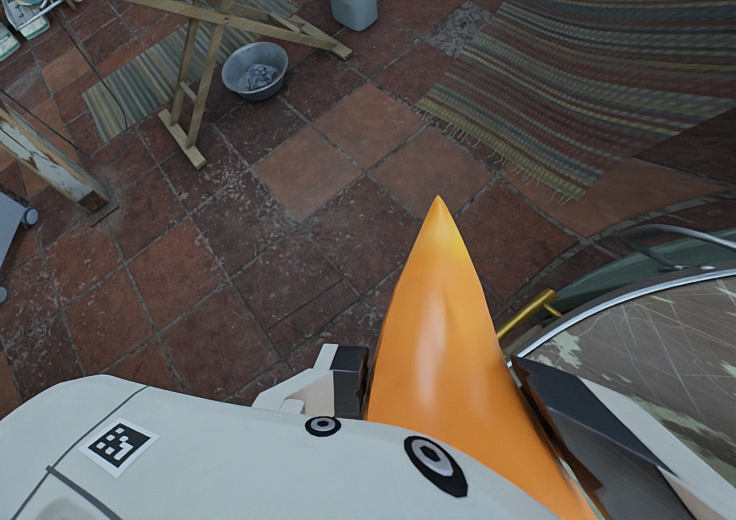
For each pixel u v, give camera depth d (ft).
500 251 3.608
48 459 0.271
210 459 0.257
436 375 0.337
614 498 0.306
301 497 0.224
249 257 4.521
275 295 4.193
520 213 3.722
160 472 0.250
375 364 0.401
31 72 8.327
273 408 0.337
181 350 4.190
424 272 0.417
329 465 0.238
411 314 0.392
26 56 8.769
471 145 4.349
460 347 0.346
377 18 5.906
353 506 0.219
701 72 4.006
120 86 7.051
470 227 3.870
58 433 0.294
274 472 0.239
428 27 5.488
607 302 1.049
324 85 5.537
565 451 0.322
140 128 6.296
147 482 0.245
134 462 0.261
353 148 4.847
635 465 0.299
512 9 5.113
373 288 3.910
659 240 3.346
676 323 1.026
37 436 0.288
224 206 4.994
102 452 0.272
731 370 0.996
